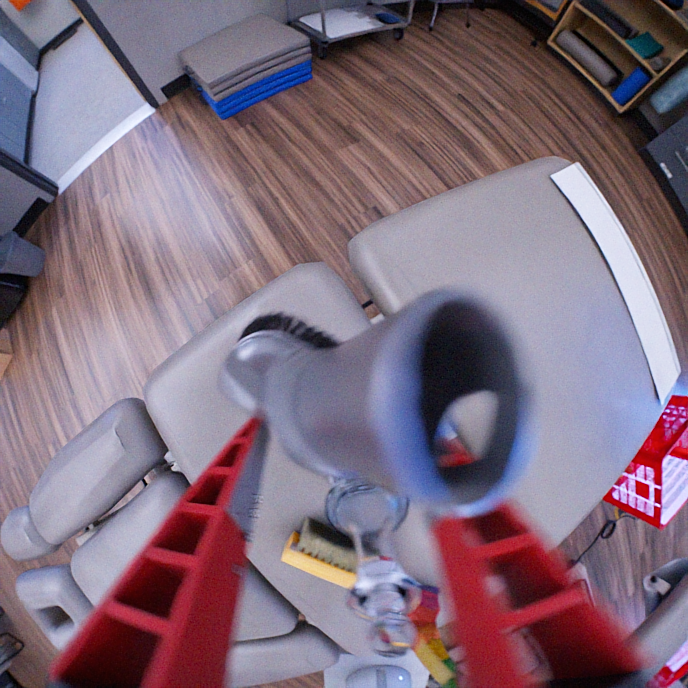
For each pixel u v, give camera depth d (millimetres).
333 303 322
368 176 973
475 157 973
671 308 910
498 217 322
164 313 960
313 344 106
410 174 971
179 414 317
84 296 978
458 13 1063
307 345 88
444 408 59
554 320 311
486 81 1006
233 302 956
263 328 94
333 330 319
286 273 339
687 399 643
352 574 262
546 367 308
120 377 951
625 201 951
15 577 890
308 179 978
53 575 305
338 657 315
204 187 988
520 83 1005
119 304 969
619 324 308
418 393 69
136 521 311
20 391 964
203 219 979
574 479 297
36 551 325
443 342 53
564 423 303
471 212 324
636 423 299
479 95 998
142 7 489
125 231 989
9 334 987
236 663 292
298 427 67
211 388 318
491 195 325
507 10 1067
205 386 318
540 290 314
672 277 919
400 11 1039
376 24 874
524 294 314
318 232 963
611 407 301
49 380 961
